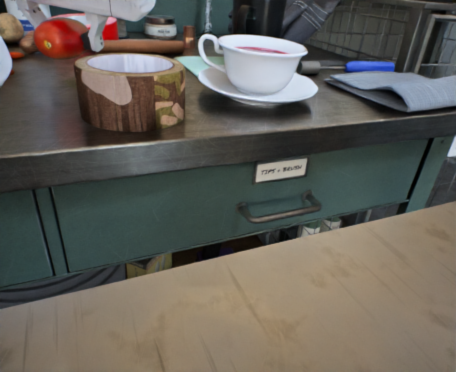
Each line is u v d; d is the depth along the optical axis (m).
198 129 0.339
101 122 0.318
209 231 0.440
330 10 0.703
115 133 0.315
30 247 0.353
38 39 0.359
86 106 0.319
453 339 0.165
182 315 0.165
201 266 0.194
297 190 0.468
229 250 1.072
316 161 0.455
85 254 0.384
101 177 0.304
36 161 0.276
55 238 0.362
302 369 0.146
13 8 0.651
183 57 0.615
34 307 0.162
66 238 0.365
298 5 0.636
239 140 0.342
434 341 0.163
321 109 0.425
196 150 0.328
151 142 0.307
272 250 0.210
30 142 0.286
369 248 0.219
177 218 0.410
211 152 0.336
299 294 0.182
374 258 0.211
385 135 0.423
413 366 0.151
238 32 0.506
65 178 0.292
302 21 0.665
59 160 0.283
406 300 0.184
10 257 0.350
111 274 0.668
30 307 0.162
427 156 0.546
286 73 0.407
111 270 0.670
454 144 0.827
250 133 0.344
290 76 0.418
